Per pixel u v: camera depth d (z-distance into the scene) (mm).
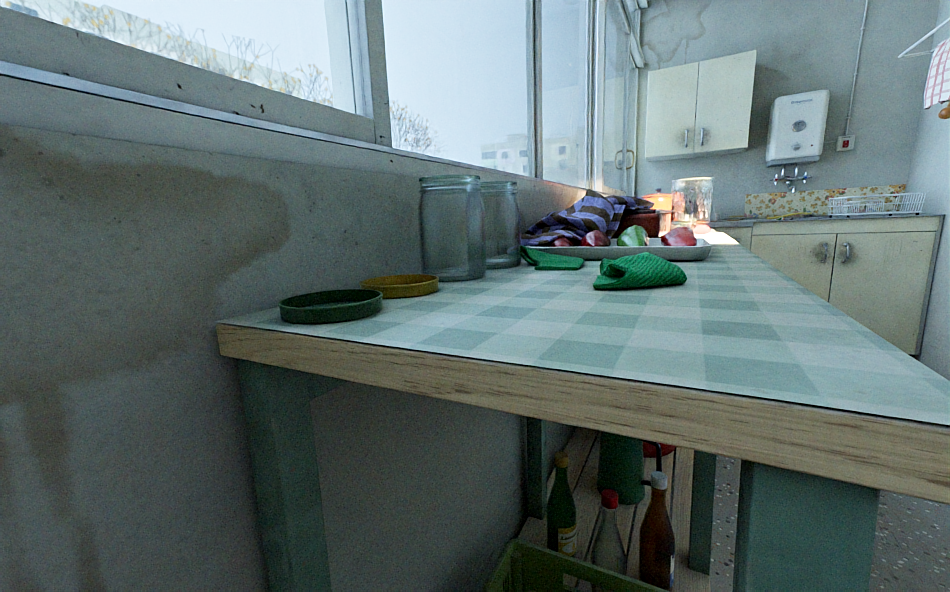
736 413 171
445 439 714
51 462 271
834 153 2685
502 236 886
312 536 390
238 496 382
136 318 305
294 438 366
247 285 379
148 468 318
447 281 515
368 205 516
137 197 302
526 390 216
